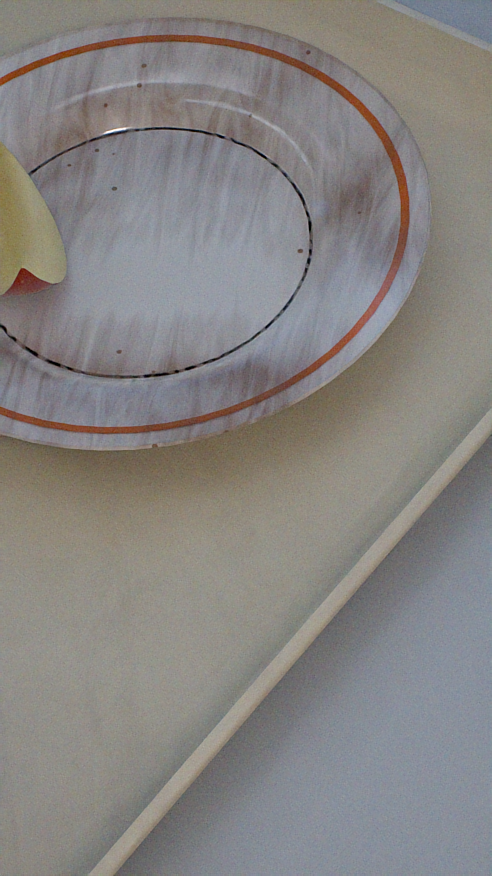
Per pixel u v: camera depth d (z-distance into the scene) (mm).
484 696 669
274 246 778
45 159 815
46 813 657
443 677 674
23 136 813
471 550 702
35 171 812
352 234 764
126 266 779
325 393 744
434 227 785
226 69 819
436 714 667
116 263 780
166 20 833
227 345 752
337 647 684
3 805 660
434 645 682
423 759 658
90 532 718
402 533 684
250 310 761
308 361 728
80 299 771
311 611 673
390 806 650
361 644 684
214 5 866
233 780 660
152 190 800
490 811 646
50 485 731
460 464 697
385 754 660
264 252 777
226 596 697
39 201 785
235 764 663
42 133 815
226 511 718
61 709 678
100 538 716
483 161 803
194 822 652
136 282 774
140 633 692
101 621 696
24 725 676
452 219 787
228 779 660
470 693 670
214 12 865
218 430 712
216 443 735
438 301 764
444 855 639
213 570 704
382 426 733
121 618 696
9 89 821
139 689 680
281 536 710
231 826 650
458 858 638
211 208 792
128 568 708
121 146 815
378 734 665
